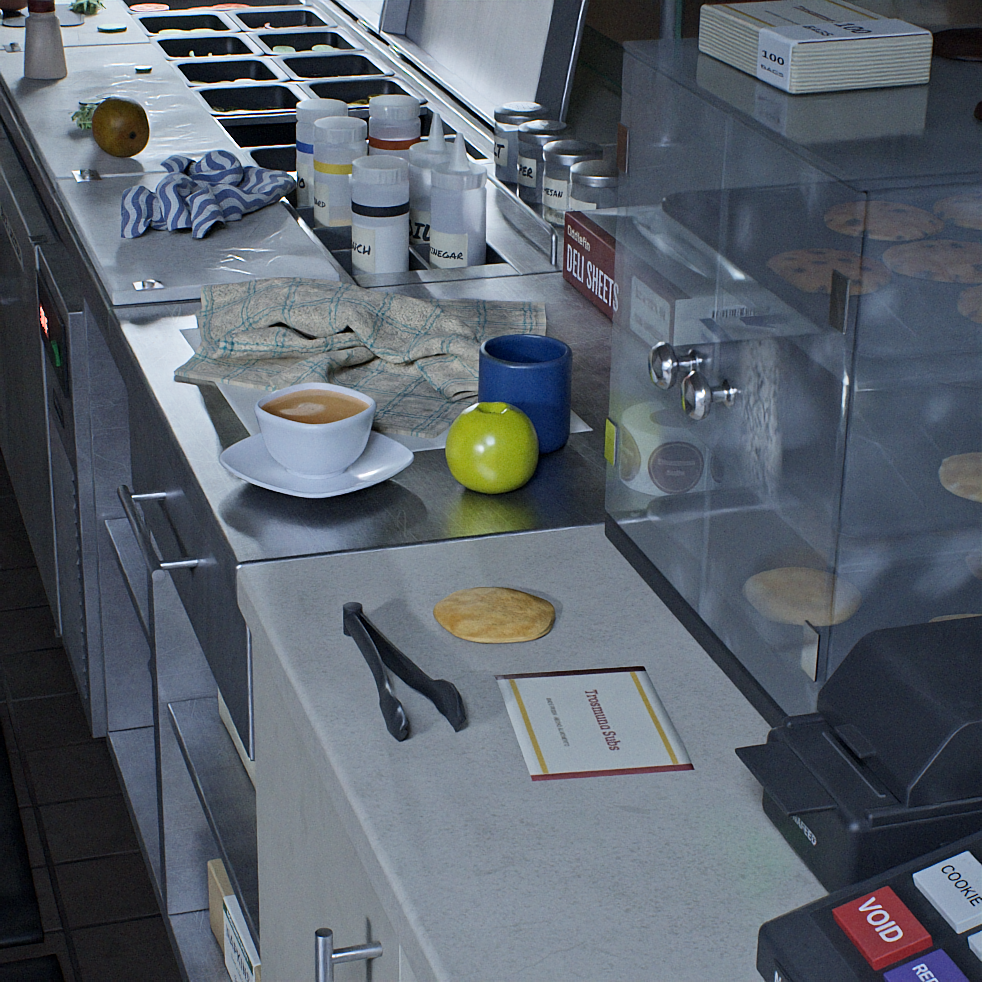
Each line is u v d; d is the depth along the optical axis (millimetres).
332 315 2180
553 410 2002
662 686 1626
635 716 1584
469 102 3145
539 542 1849
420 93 3314
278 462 1942
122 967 2828
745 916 1361
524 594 1736
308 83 3359
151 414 2149
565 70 2908
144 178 2765
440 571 1795
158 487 2238
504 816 1460
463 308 2373
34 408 3318
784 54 1550
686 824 1455
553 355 2043
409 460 1956
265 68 3477
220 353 2149
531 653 1669
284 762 1746
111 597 2970
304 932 1740
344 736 1551
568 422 2028
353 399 1968
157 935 2893
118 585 2967
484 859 1413
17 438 3637
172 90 3183
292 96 3317
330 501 1918
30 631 3664
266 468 1961
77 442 2897
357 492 1936
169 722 2554
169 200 2528
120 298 2372
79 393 2873
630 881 1393
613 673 1642
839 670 1436
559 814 1464
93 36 3494
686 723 1577
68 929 2908
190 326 2319
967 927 1247
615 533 1833
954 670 1387
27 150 2962
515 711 1586
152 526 2307
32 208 3250
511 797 1482
